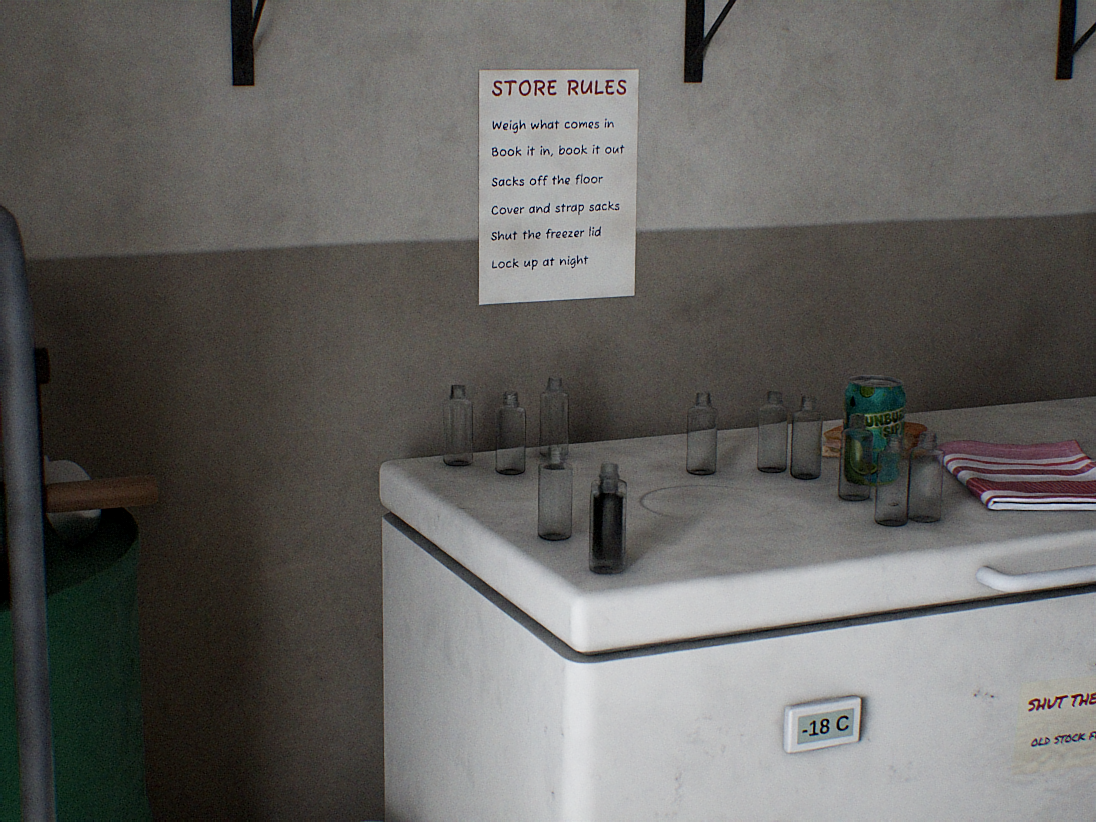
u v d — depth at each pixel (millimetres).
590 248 2301
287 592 2230
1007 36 2486
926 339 2529
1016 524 1899
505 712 1831
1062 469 2086
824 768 1800
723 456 2179
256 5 2079
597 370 2338
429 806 2068
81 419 2091
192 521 2166
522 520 1898
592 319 2322
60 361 2069
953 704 1848
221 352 2141
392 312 2214
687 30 2292
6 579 1618
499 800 1865
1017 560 1840
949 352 2548
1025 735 1893
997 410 2446
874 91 2421
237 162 2105
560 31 2230
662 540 1830
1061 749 1916
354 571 2259
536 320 2291
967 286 2539
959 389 2567
